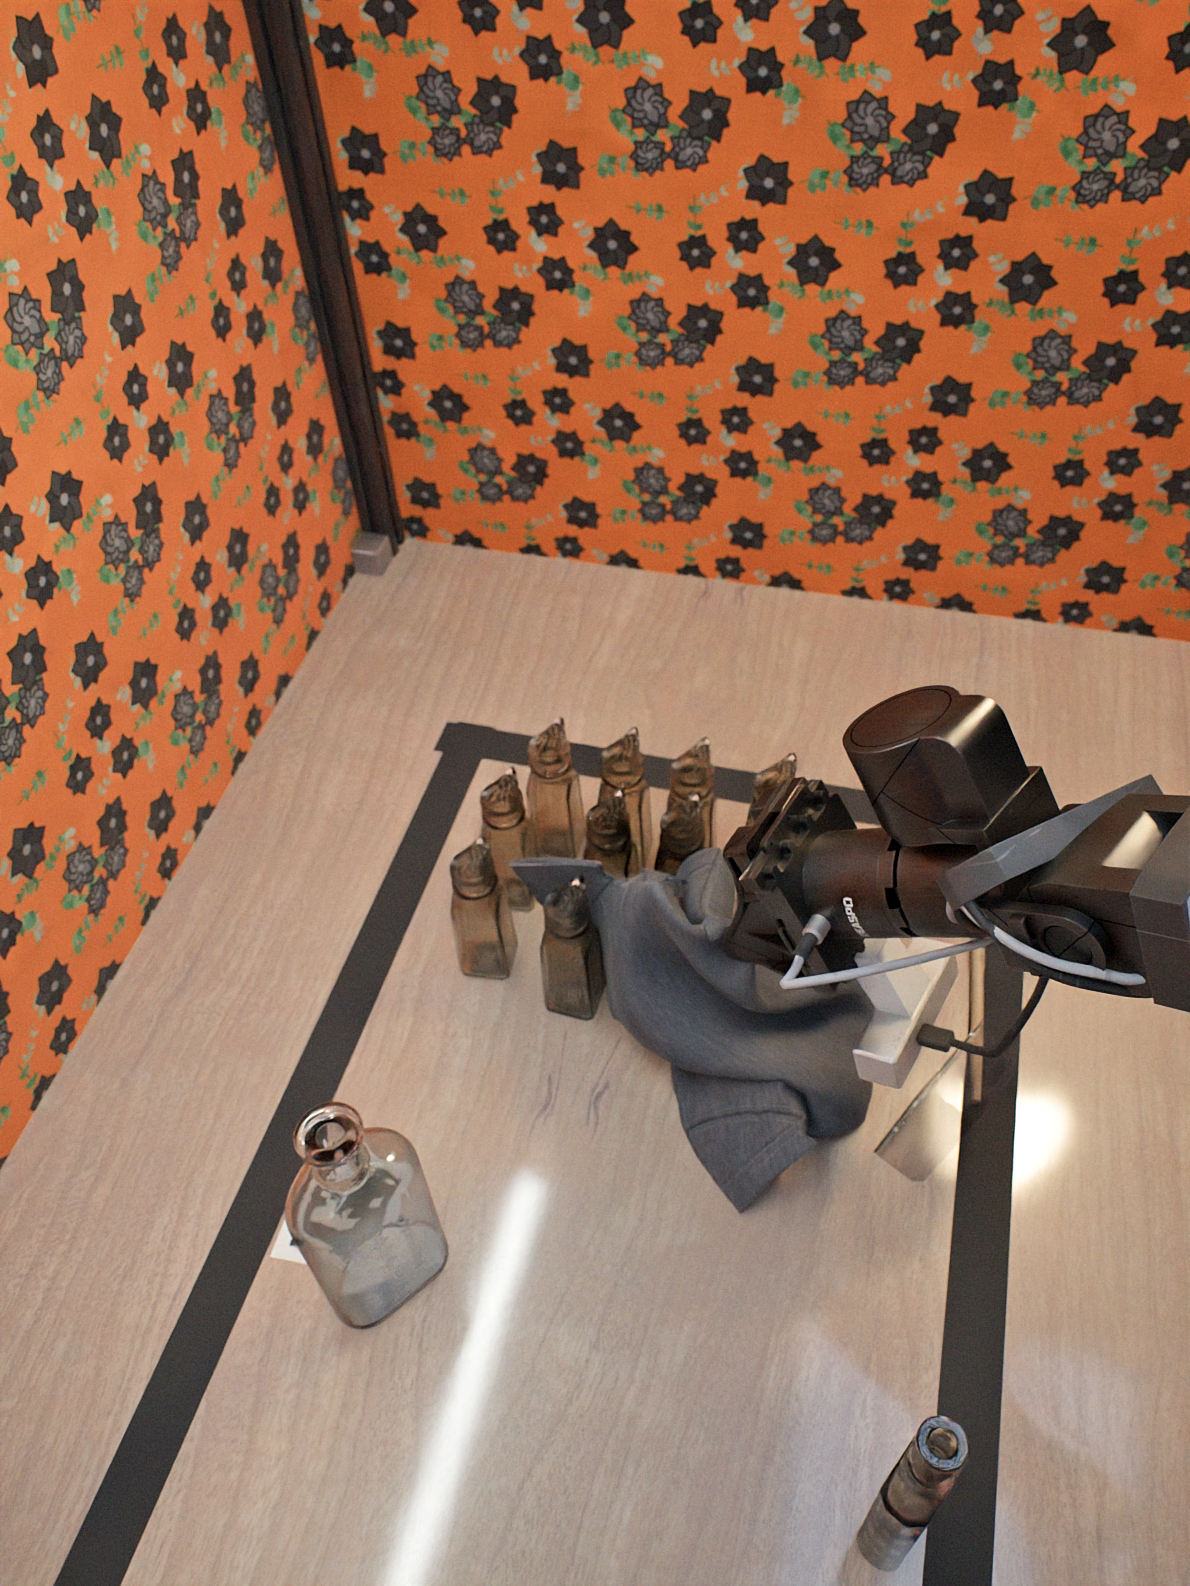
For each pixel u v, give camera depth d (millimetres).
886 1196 769
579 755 1017
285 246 958
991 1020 846
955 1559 643
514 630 1119
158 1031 862
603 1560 648
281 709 1063
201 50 814
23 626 737
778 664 1079
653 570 1165
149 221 790
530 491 1132
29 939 790
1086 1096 808
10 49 653
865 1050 679
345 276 1004
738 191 891
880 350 953
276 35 860
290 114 905
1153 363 910
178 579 889
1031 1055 828
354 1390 706
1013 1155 783
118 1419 700
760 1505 662
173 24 781
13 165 669
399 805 989
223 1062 845
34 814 775
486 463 1121
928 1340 713
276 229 941
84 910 843
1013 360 934
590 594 1148
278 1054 847
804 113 843
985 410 969
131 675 852
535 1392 702
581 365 1025
